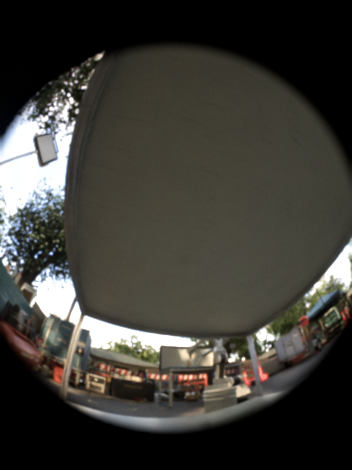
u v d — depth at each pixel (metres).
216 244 0.450
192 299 0.617
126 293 0.600
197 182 0.347
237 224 0.410
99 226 0.417
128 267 0.508
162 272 0.519
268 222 0.403
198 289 0.575
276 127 0.244
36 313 1.839
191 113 0.252
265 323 0.853
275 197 0.356
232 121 0.255
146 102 0.236
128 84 0.204
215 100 0.229
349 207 0.332
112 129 0.269
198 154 0.308
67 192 0.321
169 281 0.546
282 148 0.274
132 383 1.944
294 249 0.466
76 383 1.325
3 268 0.827
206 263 0.494
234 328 0.868
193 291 0.583
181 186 0.354
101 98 0.218
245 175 0.330
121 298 0.625
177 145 0.298
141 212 0.393
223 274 0.527
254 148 0.287
